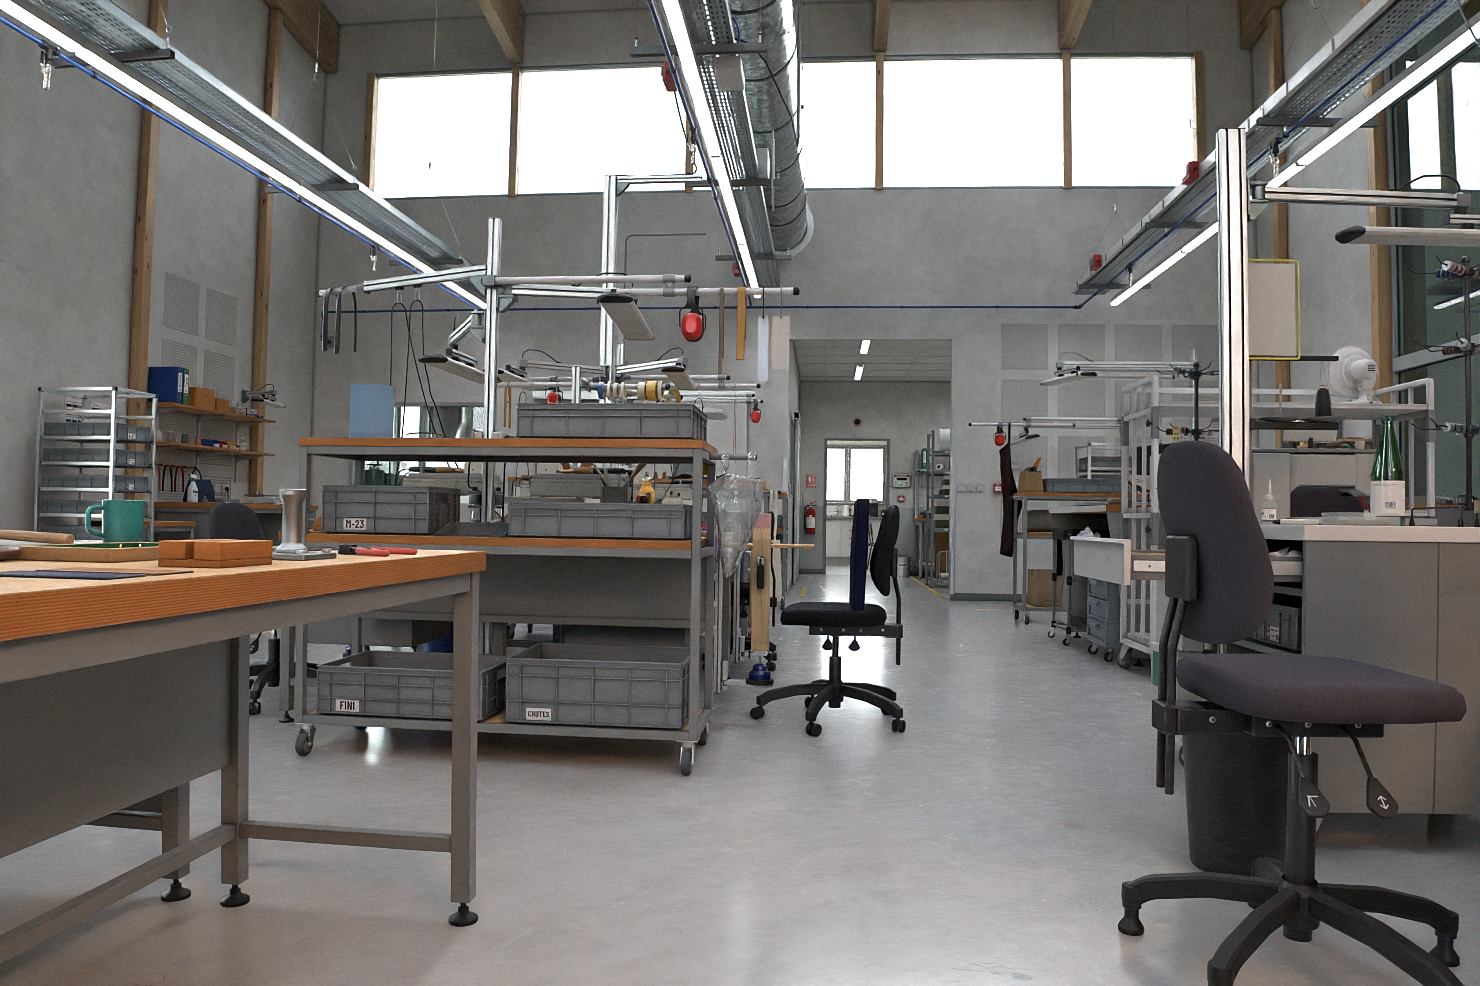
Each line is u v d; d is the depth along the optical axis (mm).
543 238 10680
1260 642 2698
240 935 1818
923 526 14012
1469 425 2481
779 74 6354
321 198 6706
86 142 7329
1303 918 1703
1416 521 3208
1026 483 7892
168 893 1972
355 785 2881
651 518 3140
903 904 2055
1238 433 2942
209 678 1895
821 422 14833
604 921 1945
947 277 10250
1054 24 10198
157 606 978
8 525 6680
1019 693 4649
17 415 6746
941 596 10689
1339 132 5294
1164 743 1786
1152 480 4972
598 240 10620
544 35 10734
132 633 961
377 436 3335
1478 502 1744
